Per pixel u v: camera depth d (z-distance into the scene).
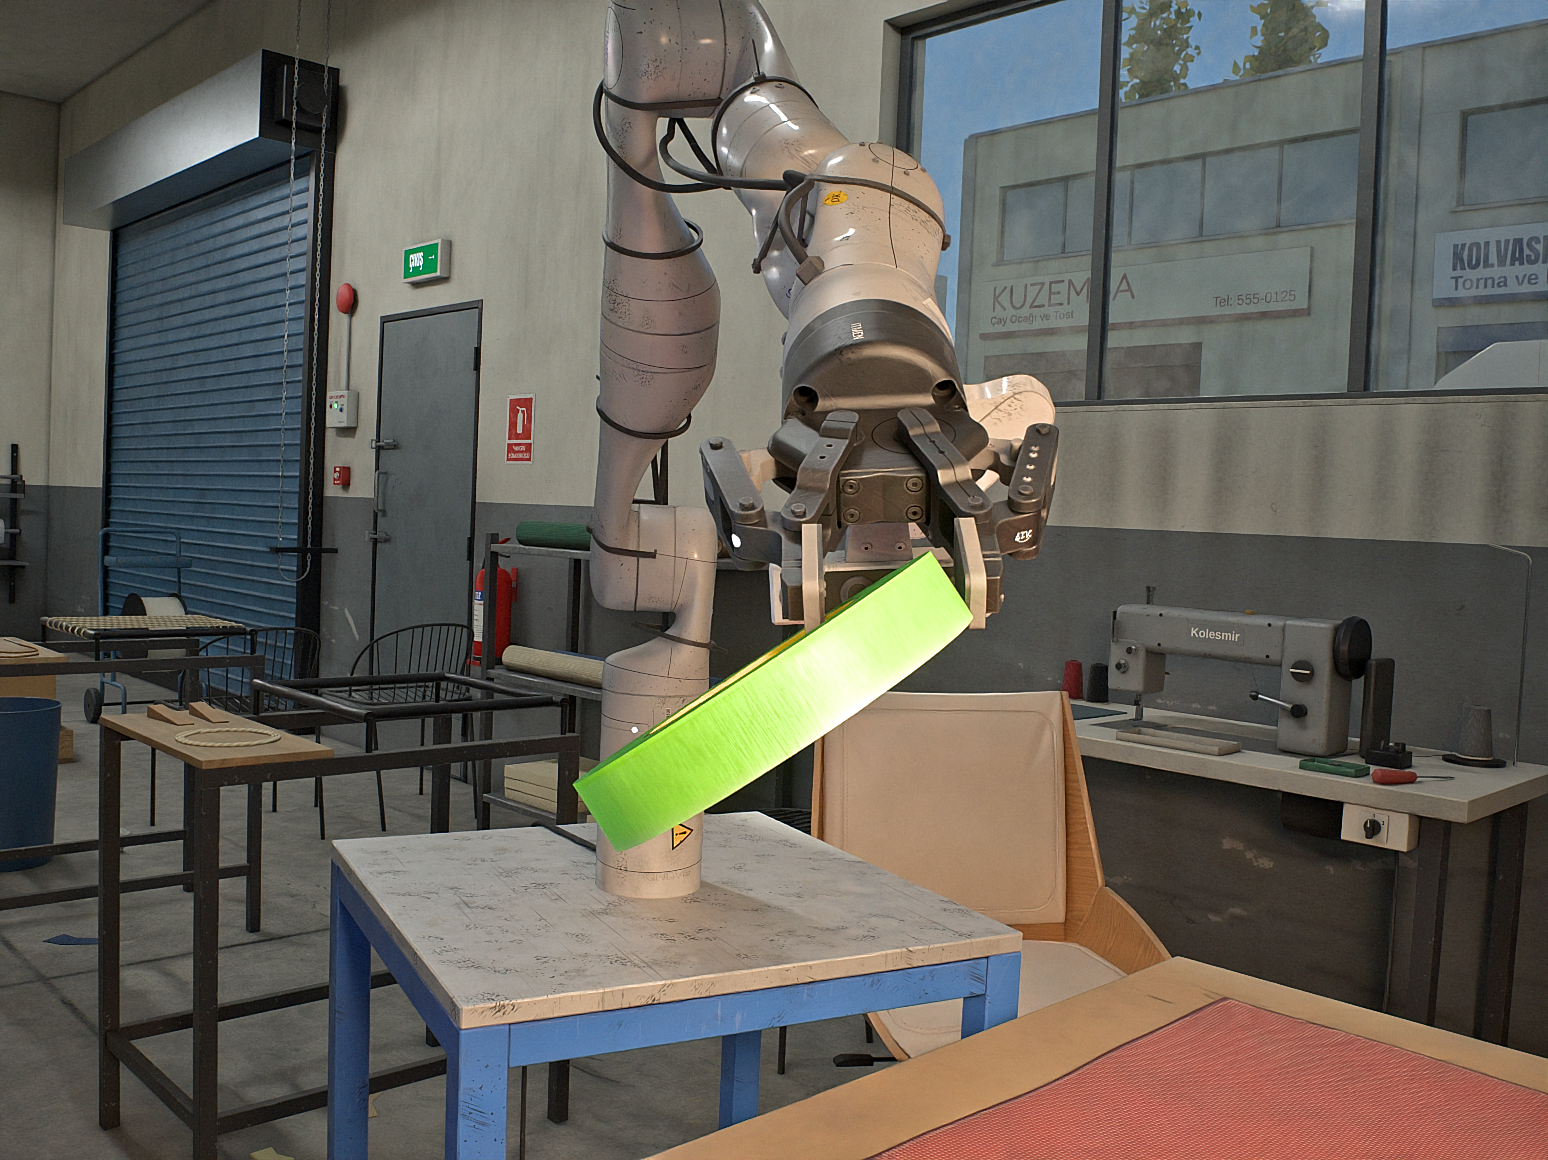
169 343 8.098
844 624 0.363
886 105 4.065
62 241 9.911
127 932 3.575
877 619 0.368
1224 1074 0.839
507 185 5.511
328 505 6.681
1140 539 3.416
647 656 1.132
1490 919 2.806
